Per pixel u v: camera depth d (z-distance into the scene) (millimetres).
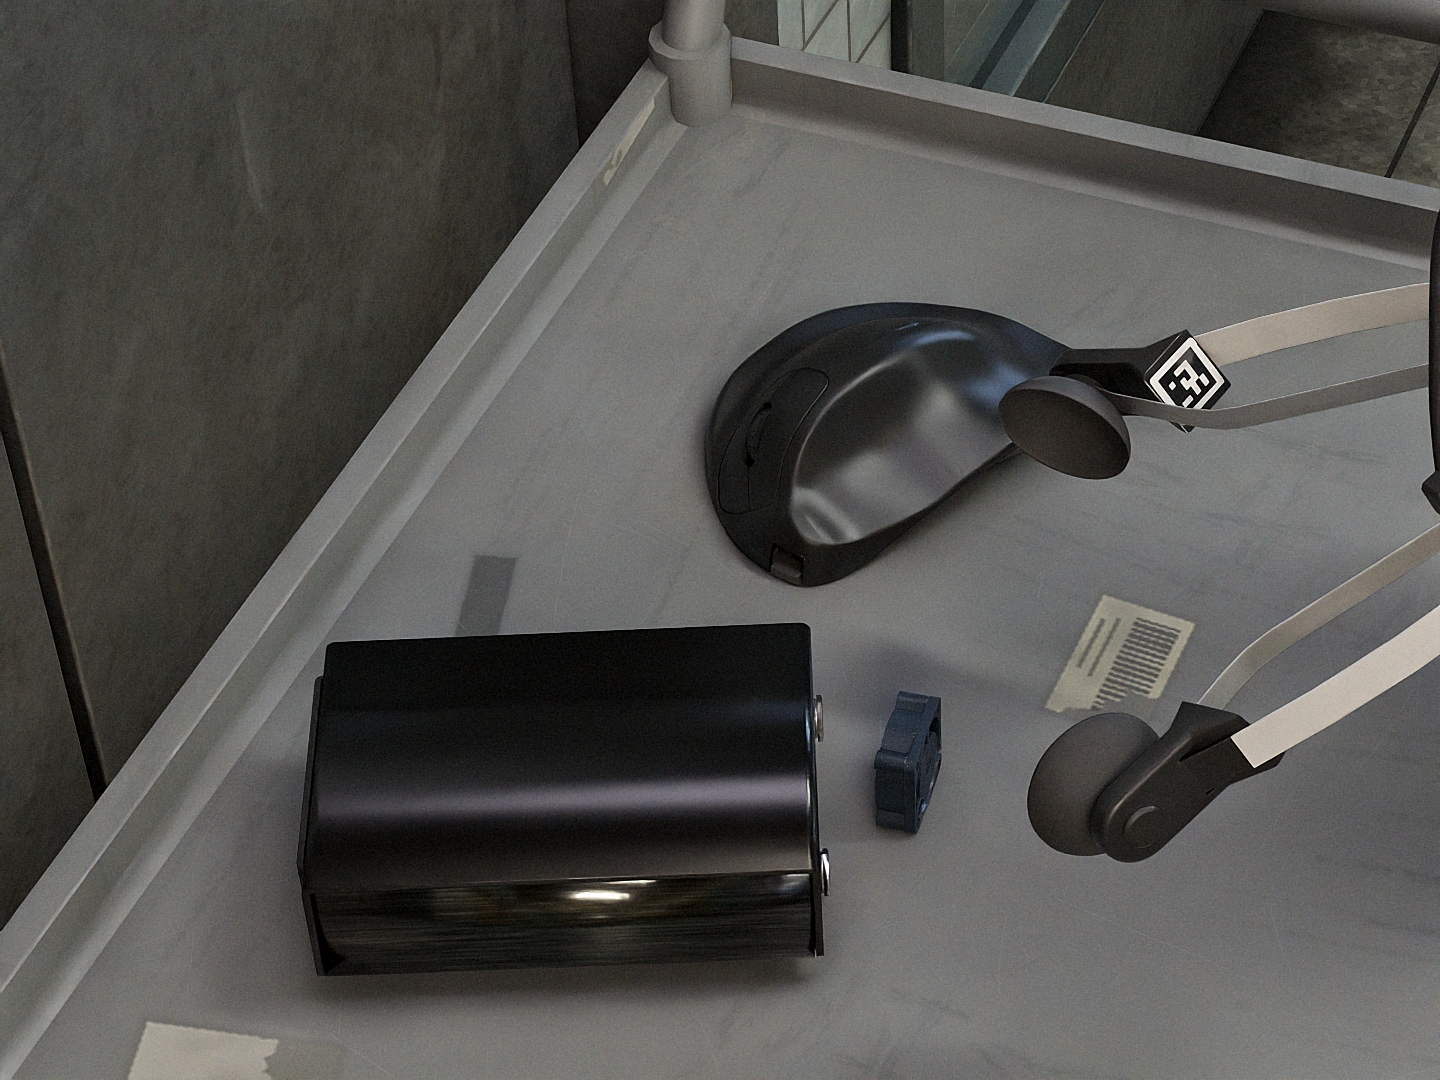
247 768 1069
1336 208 1217
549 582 1121
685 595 1114
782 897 973
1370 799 1038
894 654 1091
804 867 965
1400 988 987
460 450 1168
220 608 1283
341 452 1345
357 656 1032
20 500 1148
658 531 1135
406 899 972
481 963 991
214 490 1256
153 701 1253
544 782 992
